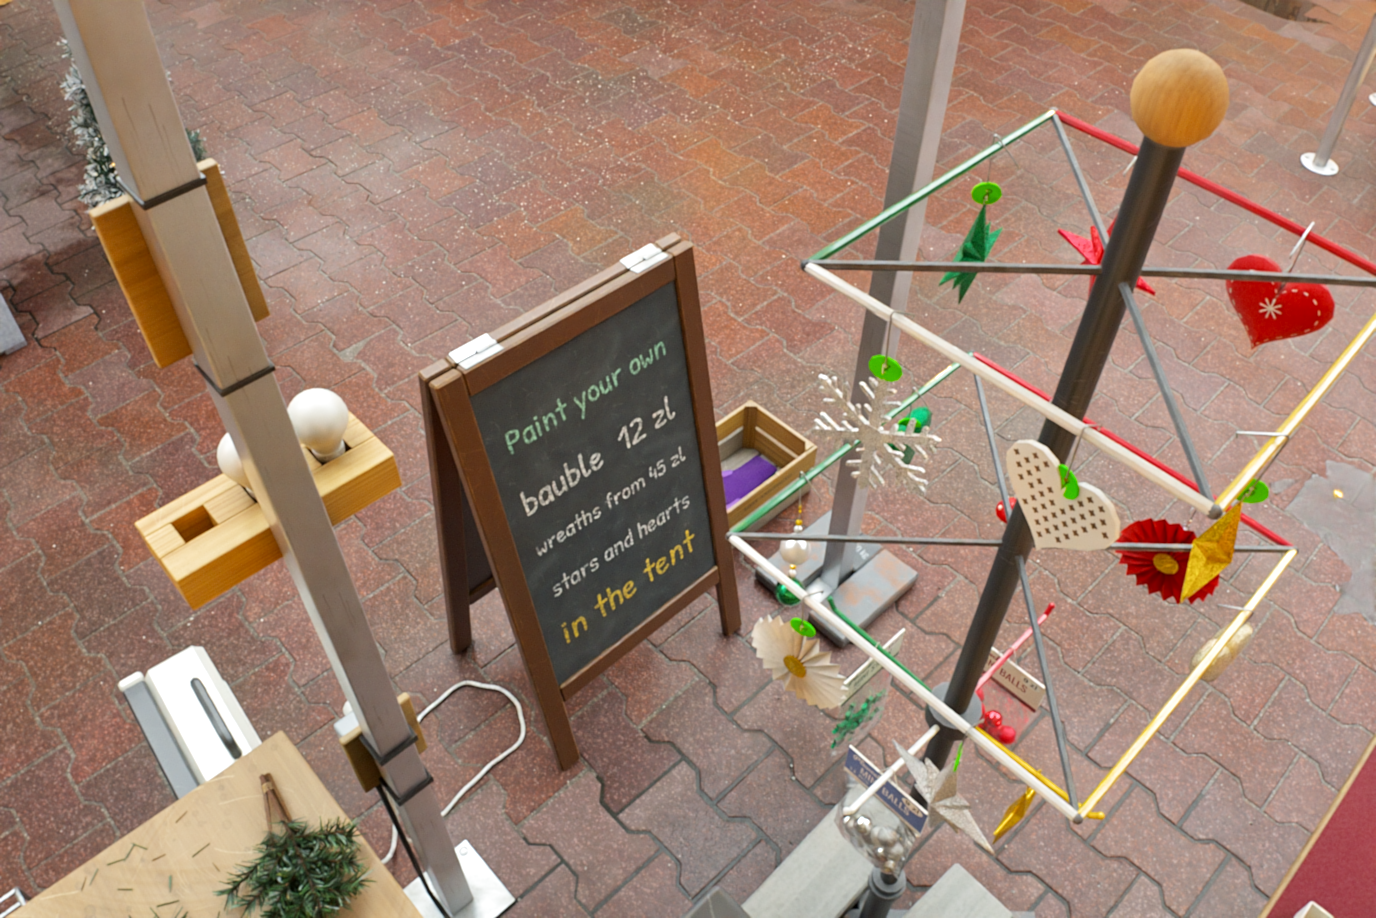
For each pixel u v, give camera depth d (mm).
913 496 2347
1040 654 884
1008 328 2739
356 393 2577
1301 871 967
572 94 3568
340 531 2282
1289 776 1878
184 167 729
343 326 2749
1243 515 983
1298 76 3717
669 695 2009
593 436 1602
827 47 3796
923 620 2123
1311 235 768
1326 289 785
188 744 1395
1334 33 3985
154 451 2446
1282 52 3846
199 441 2468
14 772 1889
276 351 2683
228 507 1051
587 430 1588
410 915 954
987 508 2323
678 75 3657
